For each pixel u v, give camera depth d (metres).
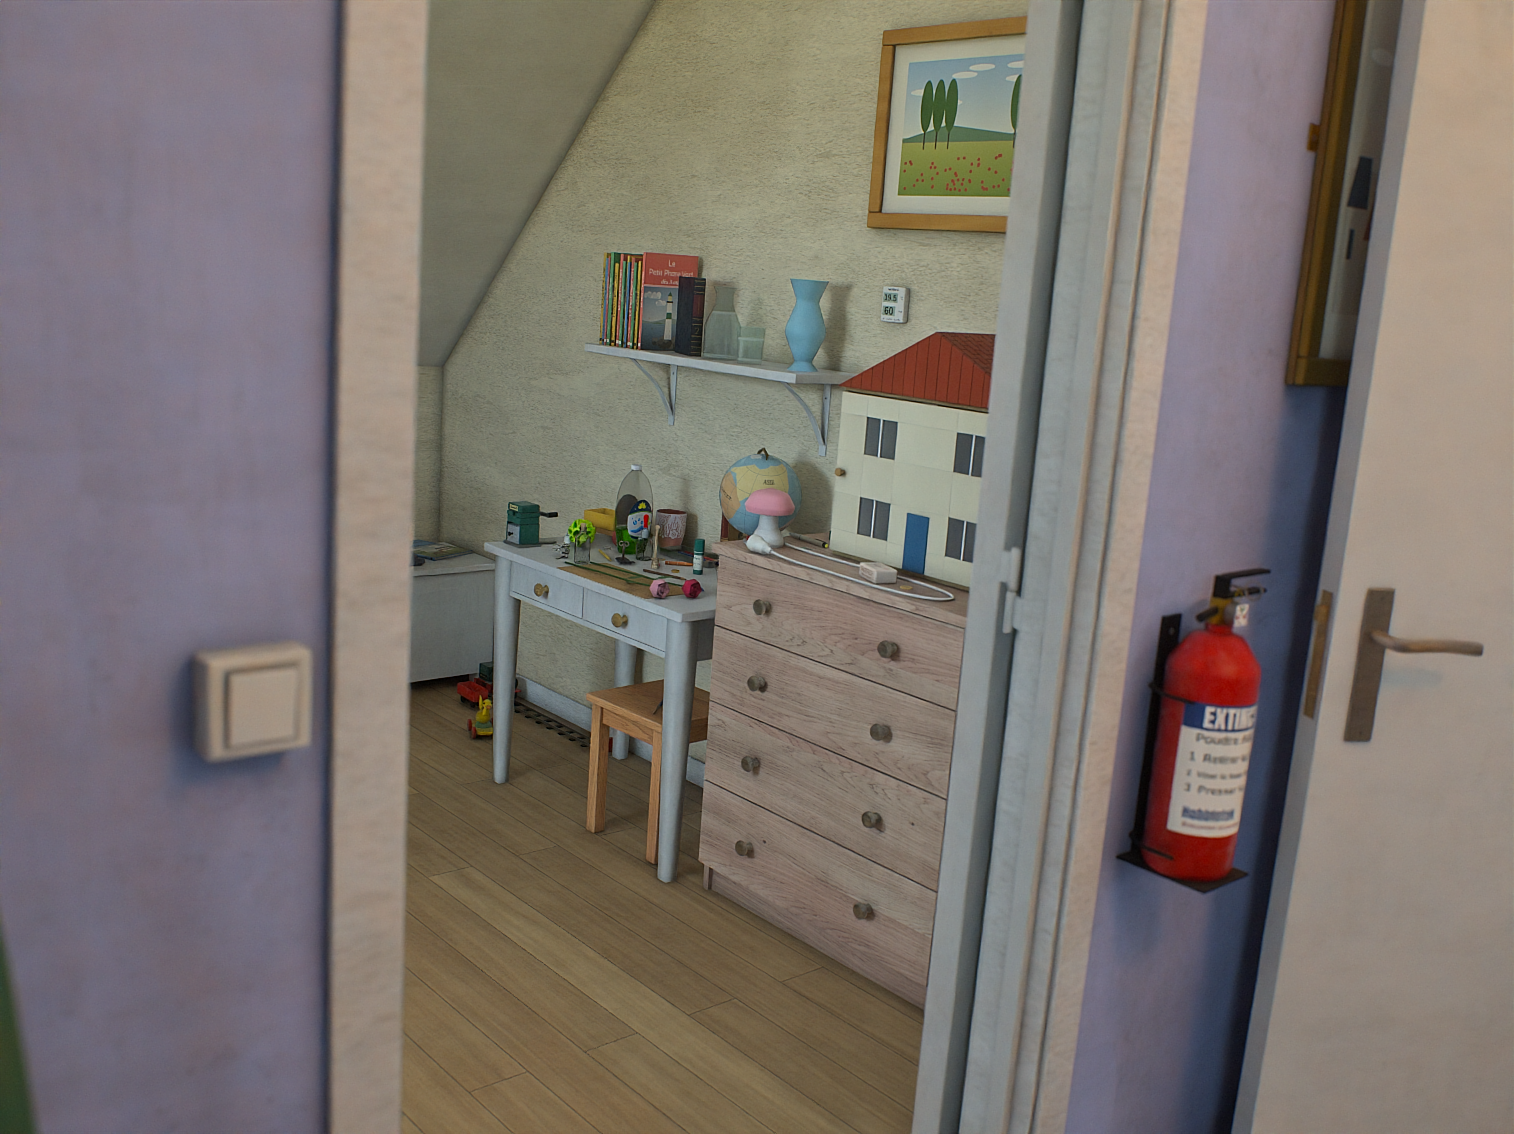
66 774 0.909
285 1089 1.059
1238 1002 2.056
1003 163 3.019
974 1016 1.812
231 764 0.981
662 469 4.018
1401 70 1.619
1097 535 1.608
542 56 3.883
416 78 0.959
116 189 0.860
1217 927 1.967
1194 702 1.640
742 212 3.679
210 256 0.905
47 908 0.917
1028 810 1.698
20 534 0.863
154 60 0.859
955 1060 1.868
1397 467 1.698
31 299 0.841
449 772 3.952
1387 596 1.726
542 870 3.362
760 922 3.176
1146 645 1.706
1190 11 1.503
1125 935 1.808
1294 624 1.939
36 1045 0.929
